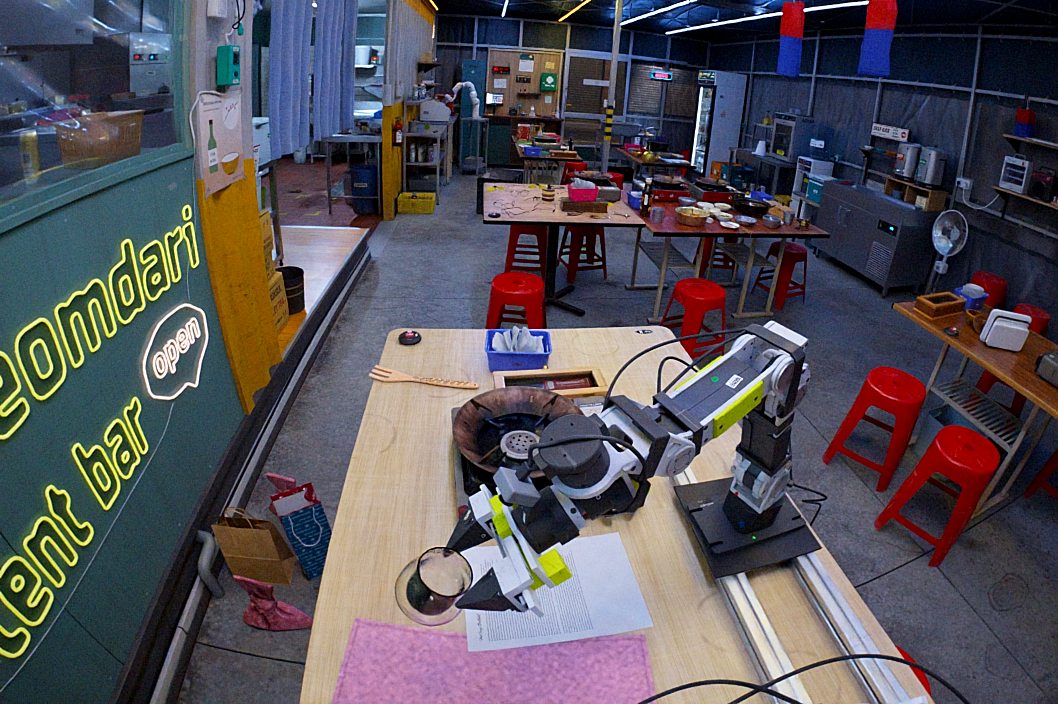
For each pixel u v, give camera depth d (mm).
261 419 1681
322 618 529
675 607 634
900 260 3662
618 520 824
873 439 2031
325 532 1166
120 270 876
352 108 3413
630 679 502
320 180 6237
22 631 297
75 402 651
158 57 3324
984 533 1330
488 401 966
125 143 989
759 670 498
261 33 6740
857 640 500
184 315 1176
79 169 861
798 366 563
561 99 8325
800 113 5499
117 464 751
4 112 1958
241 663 782
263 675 774
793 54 3124
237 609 950
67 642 379
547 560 403
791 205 5535
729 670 511
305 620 974
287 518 1064
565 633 579
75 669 363
